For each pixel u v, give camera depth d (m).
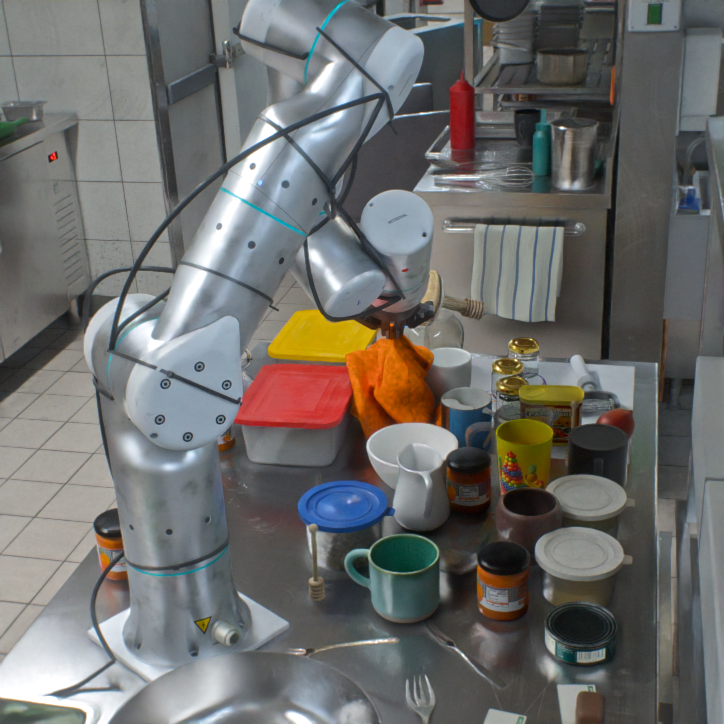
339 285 1.474
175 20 4.582
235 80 5.028
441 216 3.184
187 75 4.698
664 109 2.843
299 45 1.167
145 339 1.177
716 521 1.087
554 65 3.942
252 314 1.177
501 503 1.503
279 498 1.706
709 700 0.968
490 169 3.333
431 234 1.490
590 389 1.944
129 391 1.152
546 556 1.435
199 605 1.334
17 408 4.074
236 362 1.175
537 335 3.265
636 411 1.916
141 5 4.254
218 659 1.225
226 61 4.951
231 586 1.376
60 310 4.449
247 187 1.149
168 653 1.342
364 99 1.126
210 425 1.181
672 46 2.778
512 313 3.185
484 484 1.625
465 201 3.138
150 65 4.351
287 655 1.223
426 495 1.543
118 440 1.267
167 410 1.150
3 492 3.525
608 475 1.660
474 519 1.629
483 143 3.632
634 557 1.524
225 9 4.903
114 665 1.366
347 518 1.510
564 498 1.561
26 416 4.010
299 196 1.153
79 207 4.649
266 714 1.228
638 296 3.058
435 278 1.995
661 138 2.874
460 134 3.542
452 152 3.542
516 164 3.372
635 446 1.805
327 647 1.347
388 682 1.316
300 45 1.167
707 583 1.060
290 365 1.929
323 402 1.800
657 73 2.812
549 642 1.343
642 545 1.550
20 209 4.122
